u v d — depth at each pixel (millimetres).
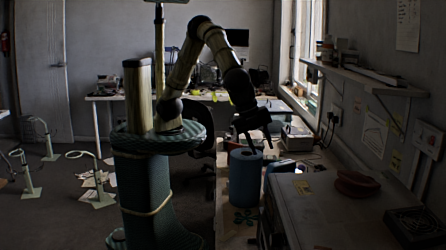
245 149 1096
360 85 827
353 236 518
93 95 3000
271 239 588
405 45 875
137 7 3311
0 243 1694
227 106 3693
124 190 1351
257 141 1536
